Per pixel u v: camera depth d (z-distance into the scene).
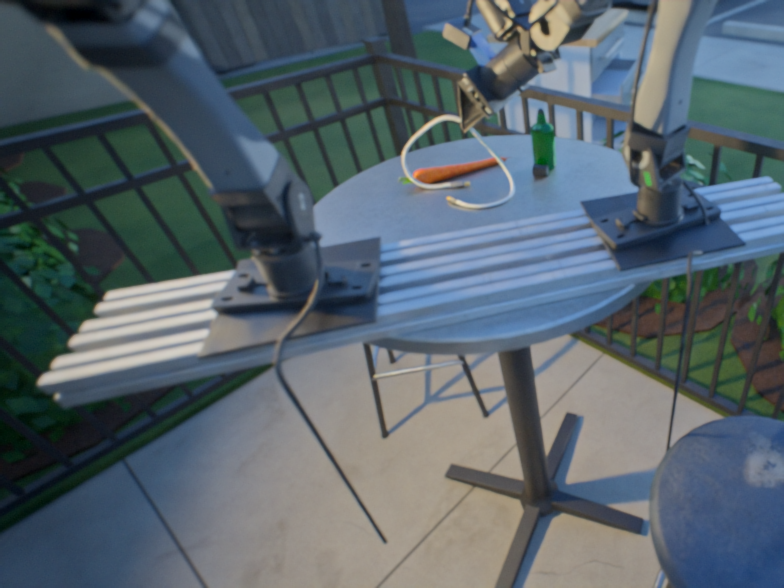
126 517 1.522
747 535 0.700
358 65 1.775
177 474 1.628
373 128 1.923
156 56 0.390
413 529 1.464
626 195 0.799
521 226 0.749
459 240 0.718
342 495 1.553
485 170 0.988
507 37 0.724
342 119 1.807
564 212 0.773
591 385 1.878
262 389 1.898
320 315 0.588
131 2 0.364
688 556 0.683
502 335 0.621
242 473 1.623
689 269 0.631
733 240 0.691
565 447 1.631
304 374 1.953
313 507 1.525
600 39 2.554
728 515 0.723
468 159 1.031
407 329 0.621
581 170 0.977
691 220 0.717
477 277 0.648
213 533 1.473
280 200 0.544
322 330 0.568
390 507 1.519
